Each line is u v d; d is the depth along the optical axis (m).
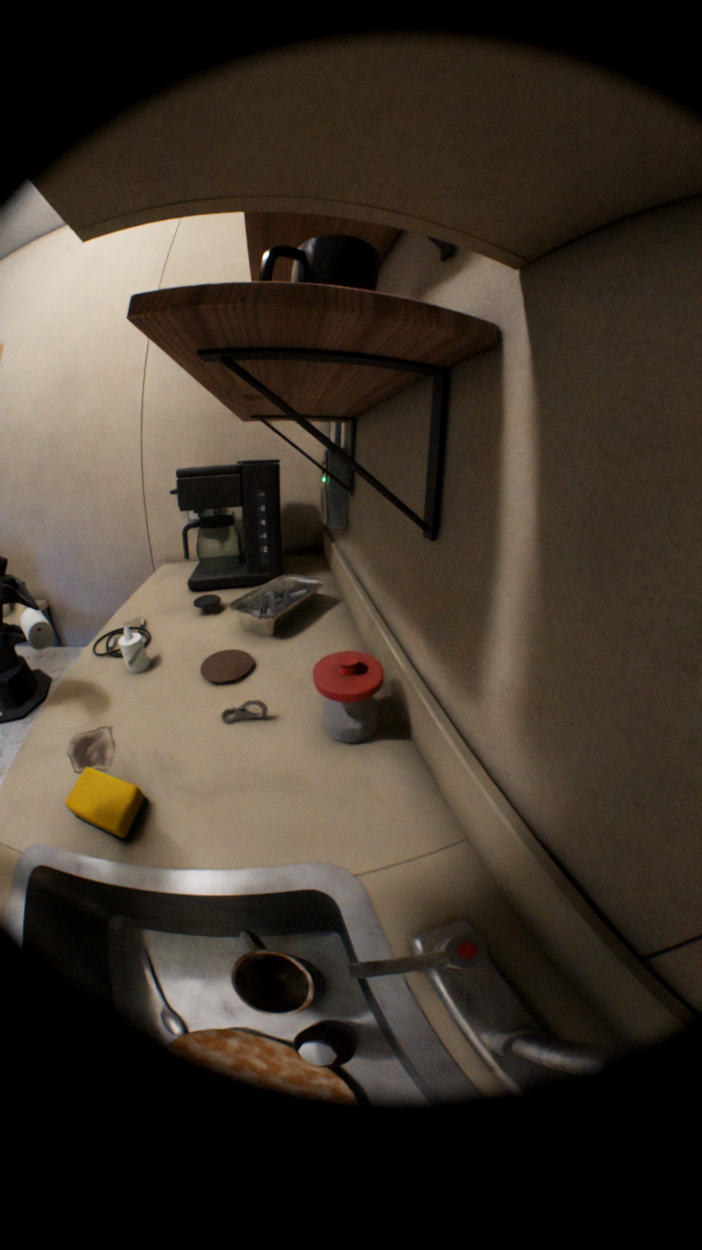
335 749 0.345
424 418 0.318
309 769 0.310
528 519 0.191
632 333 0.099
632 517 0.122
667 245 0.060
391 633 0.462
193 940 0.135
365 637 0.567
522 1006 0.059
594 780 0.137
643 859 0.092
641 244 0.071
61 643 0.786
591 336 0.121
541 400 0.165
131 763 0.244
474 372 0.224
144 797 0.206
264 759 0.312
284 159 0.052
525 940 0.127
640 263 0.078
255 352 0.196
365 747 0.353
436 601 0.324
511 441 0.197
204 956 0.119
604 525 0.138
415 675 0.368
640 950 0.058
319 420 0.655
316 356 0.220
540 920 0.128
